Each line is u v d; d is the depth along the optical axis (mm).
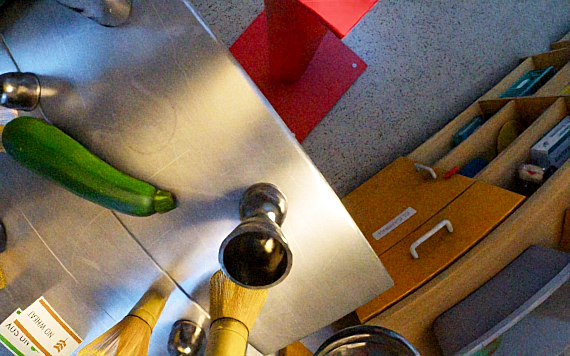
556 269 324
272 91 1060
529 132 588
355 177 1161
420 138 1119
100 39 189
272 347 268
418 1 966
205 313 257
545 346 371
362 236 237
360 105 1086
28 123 170
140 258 240
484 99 954
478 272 430
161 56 196
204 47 195
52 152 170
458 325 393
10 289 258
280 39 493
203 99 205
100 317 262
